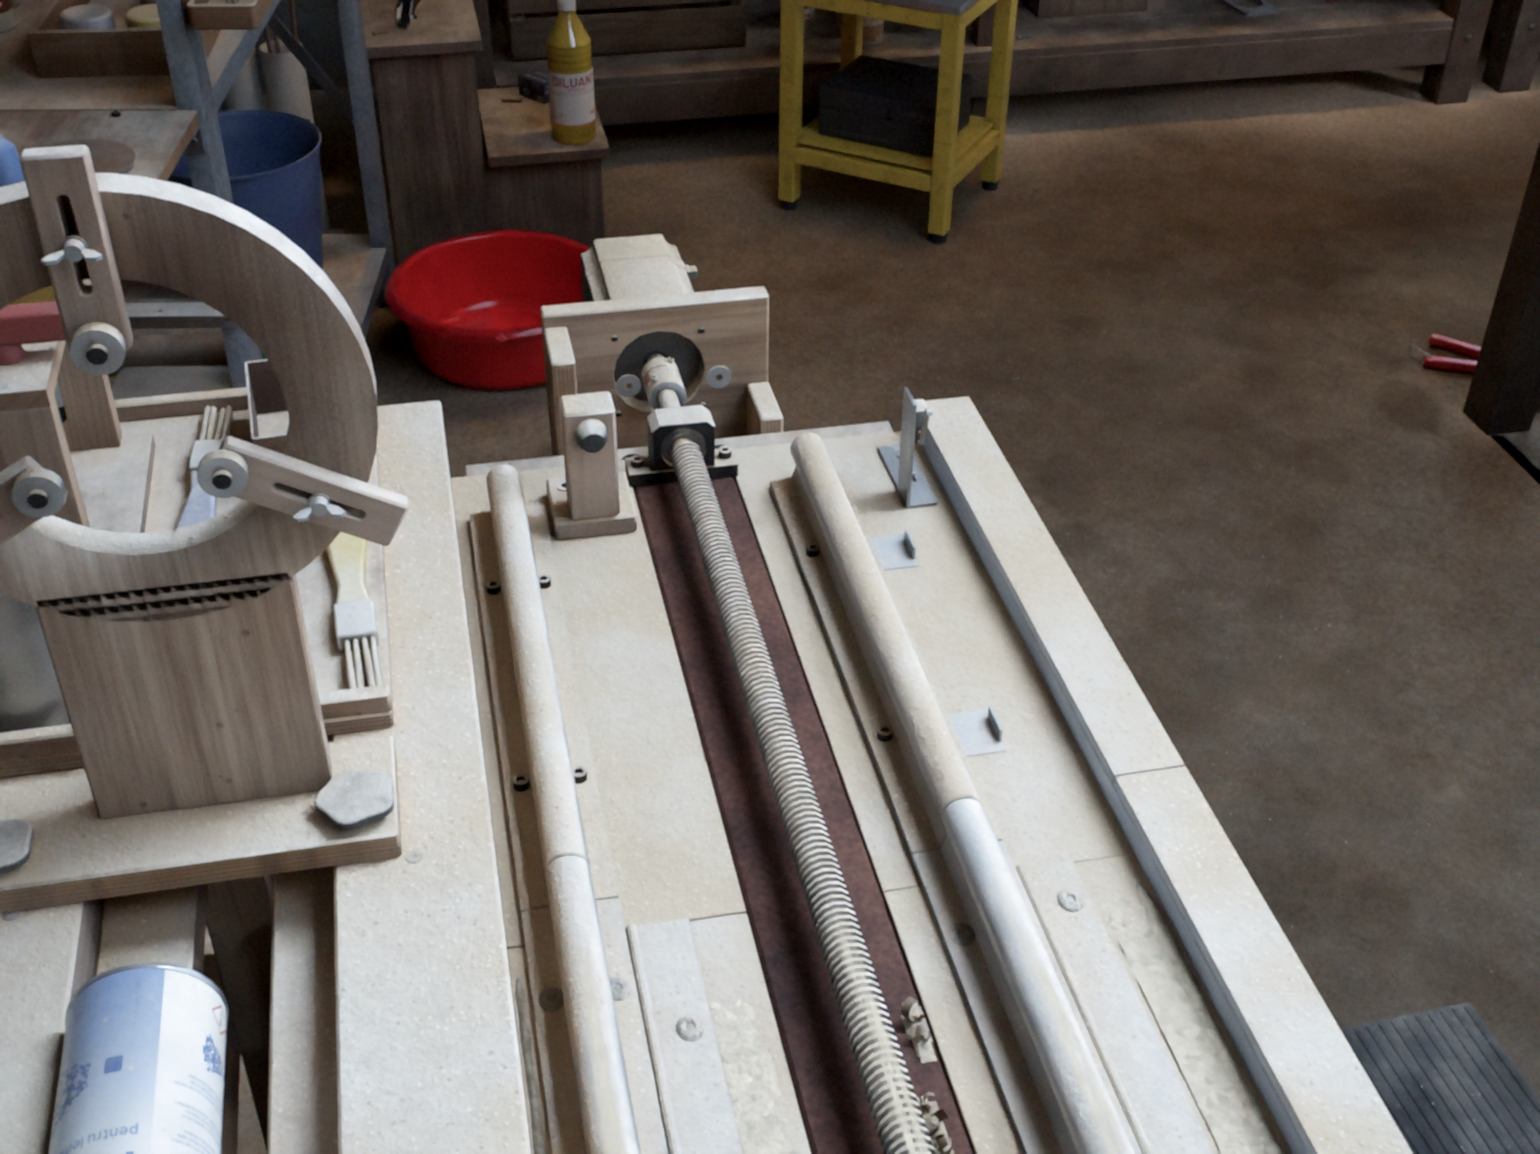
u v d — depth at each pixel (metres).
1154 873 1.004
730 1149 0.865
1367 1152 0.839
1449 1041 1.911
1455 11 3.961
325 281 0.782
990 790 1.075
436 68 3.170
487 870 0.921
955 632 1.199
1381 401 3.006
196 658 0.874
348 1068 0.819
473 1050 0.828
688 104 3.707
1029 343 3.159
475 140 3.263
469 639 1.189
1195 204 3.636
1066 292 3.318
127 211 0.734
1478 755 2.288
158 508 1.165
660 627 1.200
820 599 1.215
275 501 0.819
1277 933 0.950
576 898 0.939
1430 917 2.062
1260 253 3.456
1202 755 2.284
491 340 2.885
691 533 1.291
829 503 1.242
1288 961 0.934
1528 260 2.752
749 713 1.082
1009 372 3.075
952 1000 0.943
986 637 1.195
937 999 0.943
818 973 0.958
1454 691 2.391
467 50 3.136
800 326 3.203
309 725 0.913
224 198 2.115
